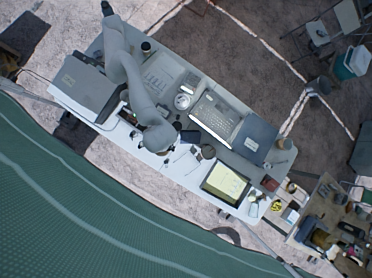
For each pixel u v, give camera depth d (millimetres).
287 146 1154
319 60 2182
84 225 308
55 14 1546
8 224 190
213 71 1888
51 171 383
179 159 1082
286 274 681
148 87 1043
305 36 2153
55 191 330
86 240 273
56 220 264
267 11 2030
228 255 573
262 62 2003
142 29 1740
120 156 1717
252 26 1982
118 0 1681
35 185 292
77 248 242
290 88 2081
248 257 707
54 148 533
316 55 2176
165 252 386
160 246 407
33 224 219
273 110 2030
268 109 2016
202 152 1078
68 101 822
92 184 498
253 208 1123
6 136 362
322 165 2203
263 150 1123
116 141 1013
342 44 2325
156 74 1051
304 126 2126
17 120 500
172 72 1069
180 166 1083
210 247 570
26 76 1505
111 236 331
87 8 1616
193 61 1846
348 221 1334
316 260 2181
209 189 1112
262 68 2002
